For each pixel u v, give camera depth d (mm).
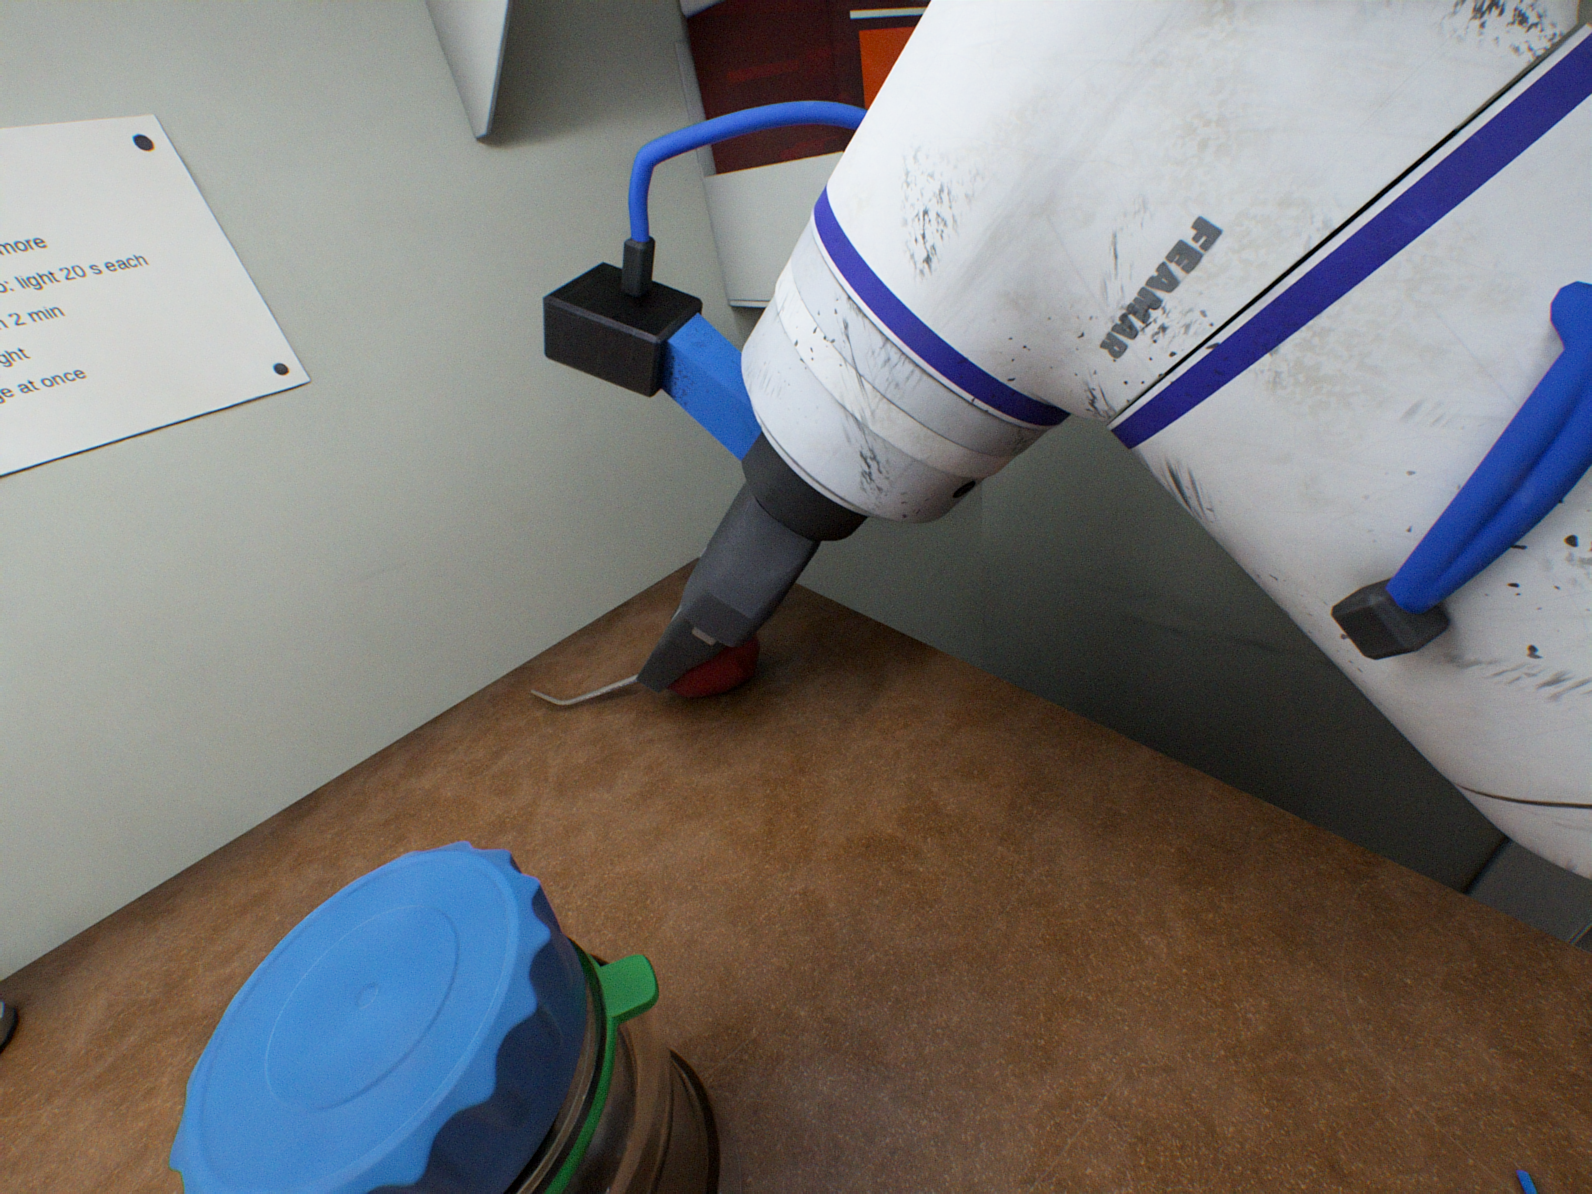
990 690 317
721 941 237
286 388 282
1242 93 108
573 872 272
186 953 271
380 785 334
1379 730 556
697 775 304
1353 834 620
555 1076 102
